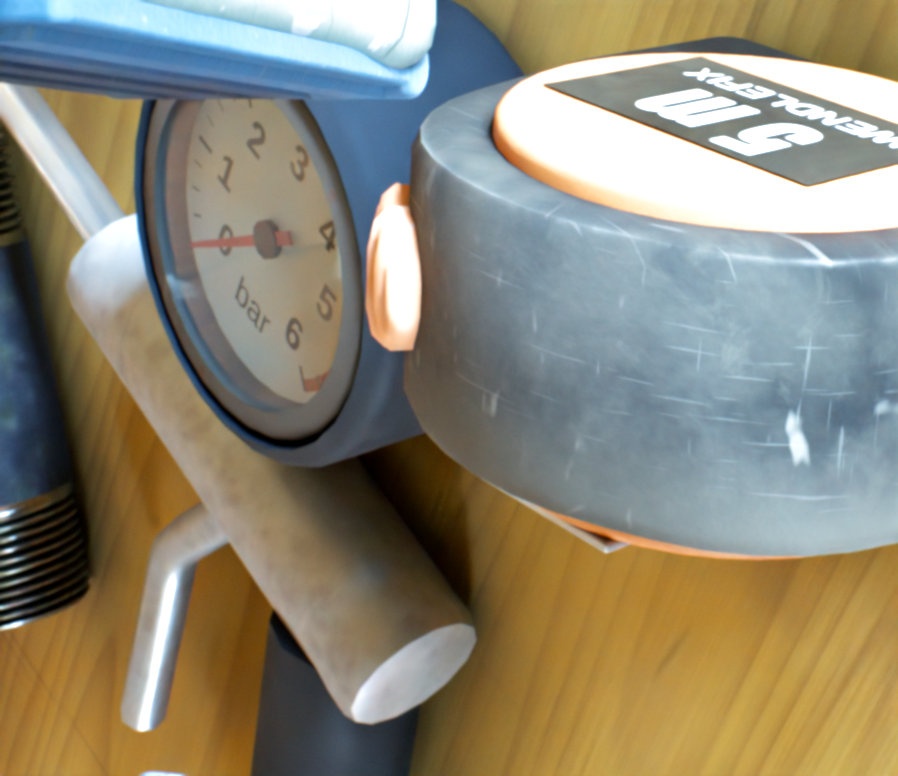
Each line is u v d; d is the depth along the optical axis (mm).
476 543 324
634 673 301
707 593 285
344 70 117
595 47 281
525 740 324
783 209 186
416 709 333
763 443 186
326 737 324
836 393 186
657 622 295
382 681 311
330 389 280
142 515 408
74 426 423
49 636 452
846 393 186
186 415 335
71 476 421
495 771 332
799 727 276
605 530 199
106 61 105
